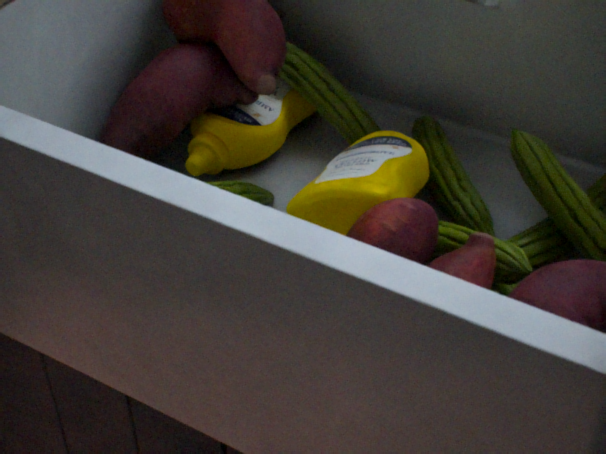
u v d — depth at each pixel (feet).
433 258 2.747
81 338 2.643
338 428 2.248
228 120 3.176
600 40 2.985
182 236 2.132
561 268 2.453
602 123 3.135
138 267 2.295
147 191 2.113
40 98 2.943
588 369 1.729
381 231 2.464
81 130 3.149
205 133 3.161
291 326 2.115
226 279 2.139
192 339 2.355
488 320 1.814
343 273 1.923
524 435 1.922
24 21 2.793
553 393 1.811
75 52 3.013
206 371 2.406
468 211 2.951
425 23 3.268
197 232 2.095
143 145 3.080
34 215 2.401
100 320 2.533
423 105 3.456
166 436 2.792
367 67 3.492
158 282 2.287
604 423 1.795
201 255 2.136
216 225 2.046
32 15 2.812
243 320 2.196
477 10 3.142
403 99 3.487
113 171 2.167
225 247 2.074
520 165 2.857
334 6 3.422
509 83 3.228
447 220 3.067
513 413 1.901
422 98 3.442
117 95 3.251
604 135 3.154
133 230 2.216
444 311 1.836
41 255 2.497
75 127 3.119
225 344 2.292
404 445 2.151
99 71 3.136
